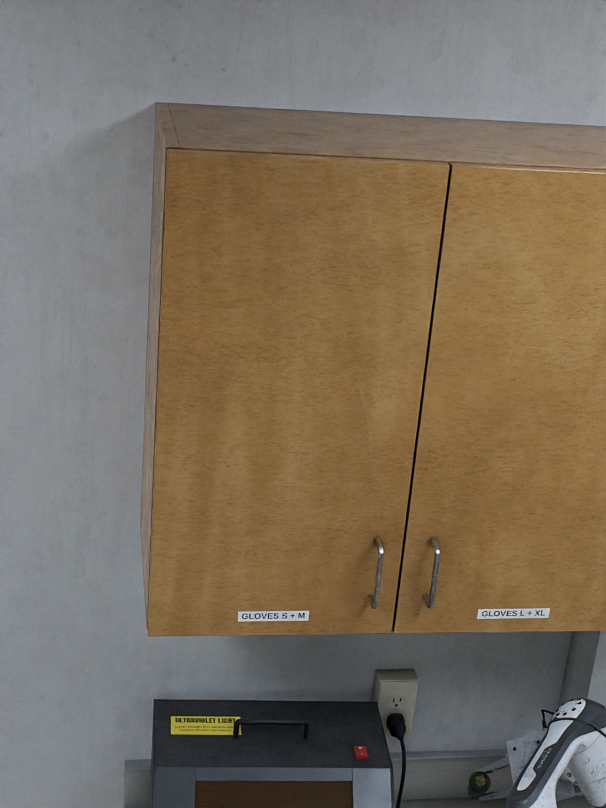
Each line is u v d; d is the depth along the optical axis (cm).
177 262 170.0
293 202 169.2
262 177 167.3
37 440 212.5
